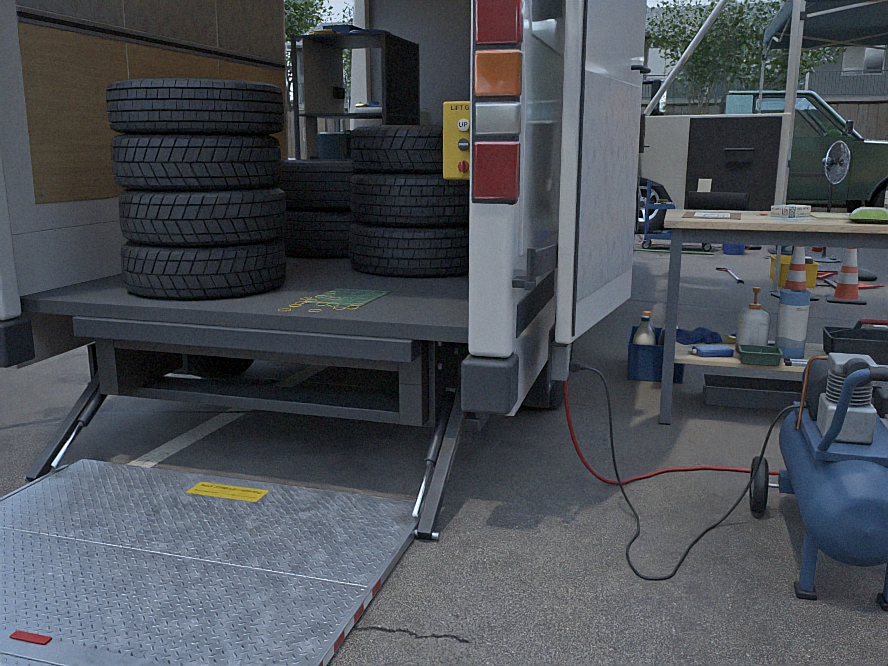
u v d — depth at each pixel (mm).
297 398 2855
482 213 2151
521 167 2189
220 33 3911
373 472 2849
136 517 2431
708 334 3564
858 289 6502
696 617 1973
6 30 2692
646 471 2859
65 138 2987
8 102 2725
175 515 2444
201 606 1961
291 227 3769
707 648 1851
